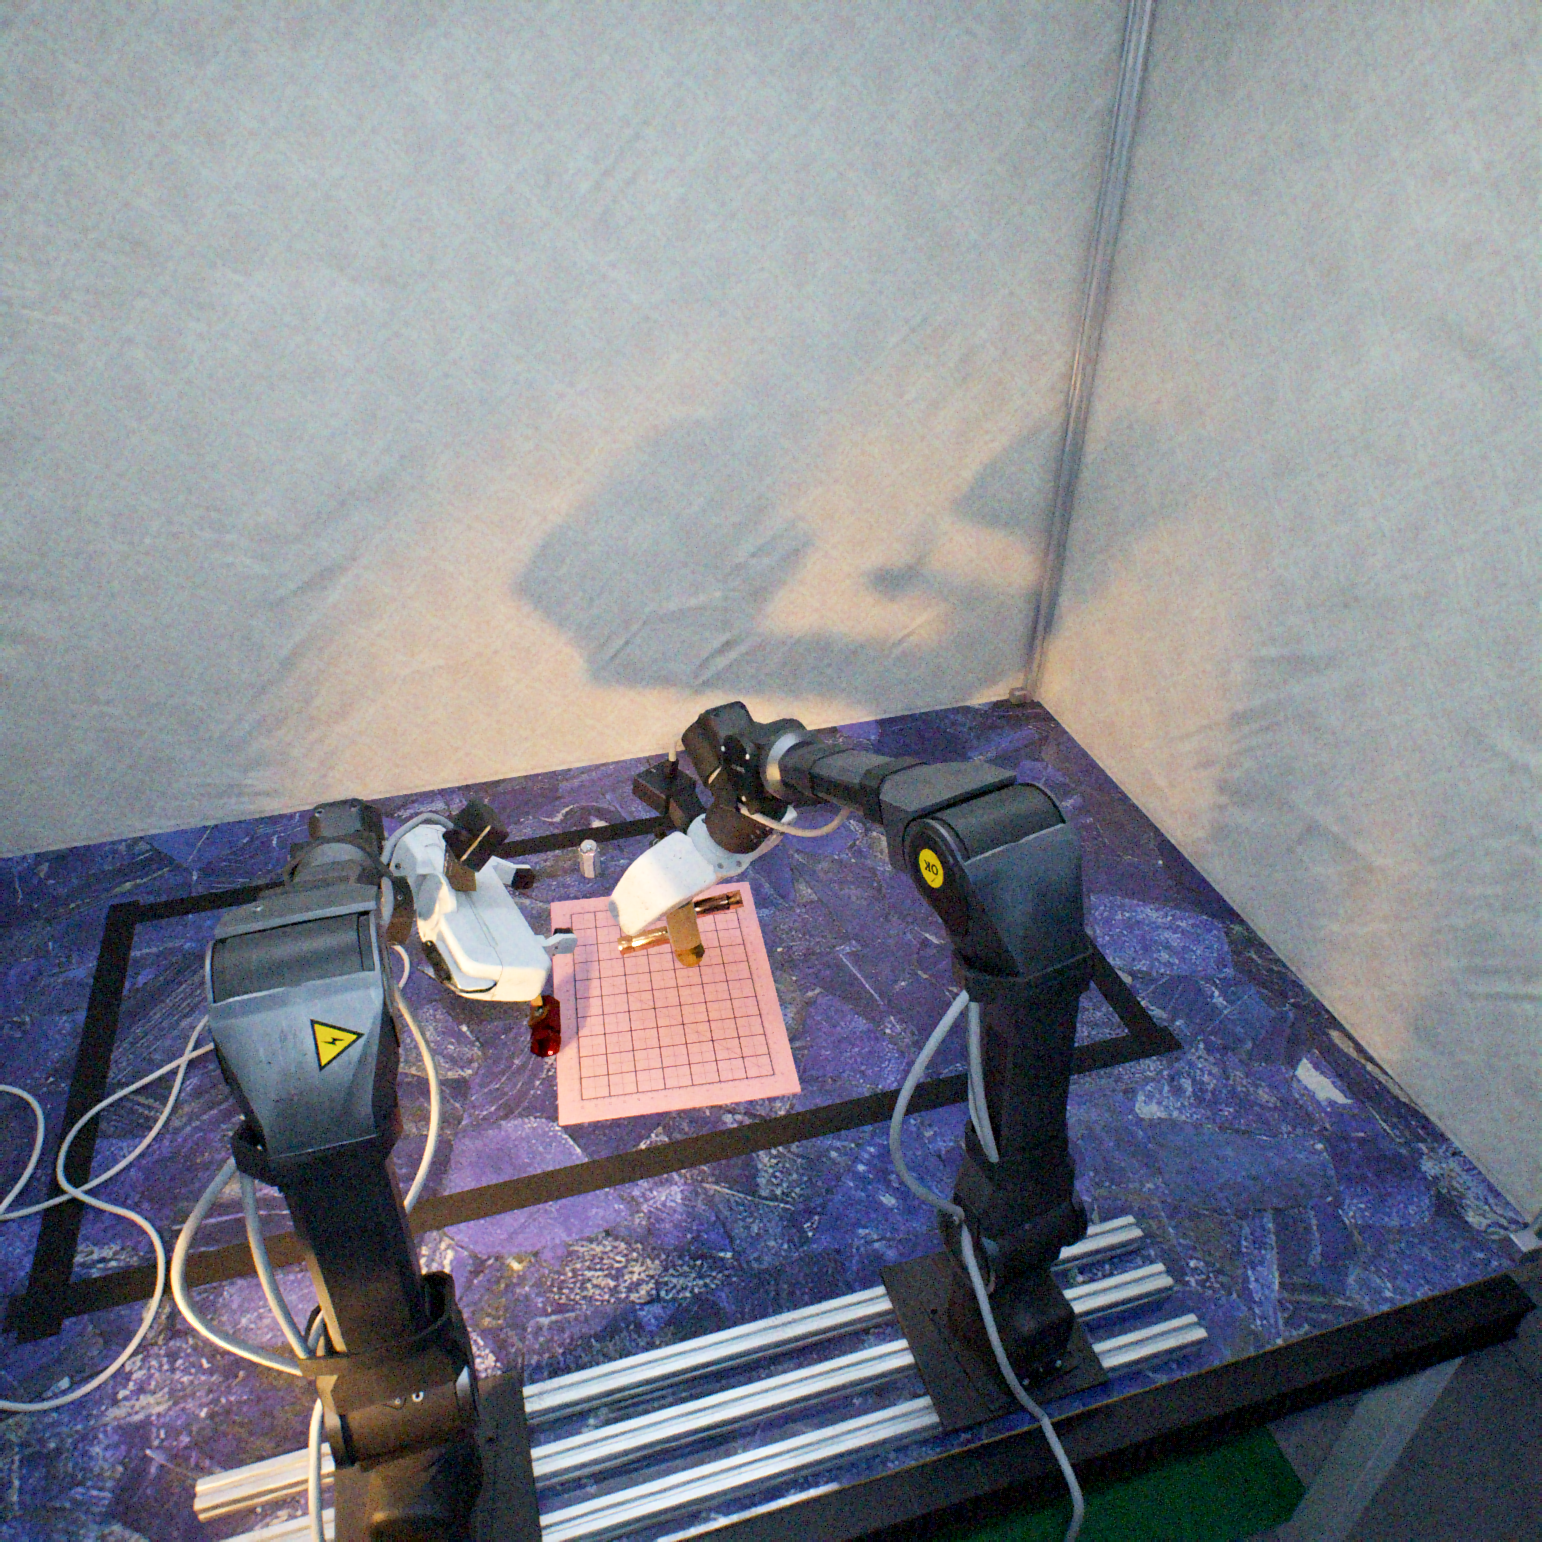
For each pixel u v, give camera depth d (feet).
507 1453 2.591
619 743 4.929
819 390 4.321
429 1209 3.190
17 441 3.655
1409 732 3.311
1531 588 2.868
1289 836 3.873
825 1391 2.735
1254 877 4.084
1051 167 4.114
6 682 4.055
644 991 3.856
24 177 3.295
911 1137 3.397
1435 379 3.040
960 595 5.015
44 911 4.168
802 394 4.311
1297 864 3.857
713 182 3.822
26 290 3.443
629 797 4.756
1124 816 4.674
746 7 3.575
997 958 2.178
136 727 4.280
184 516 3.921
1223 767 4.153
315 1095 1.860
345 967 1.896
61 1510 2.569
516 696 4.663
